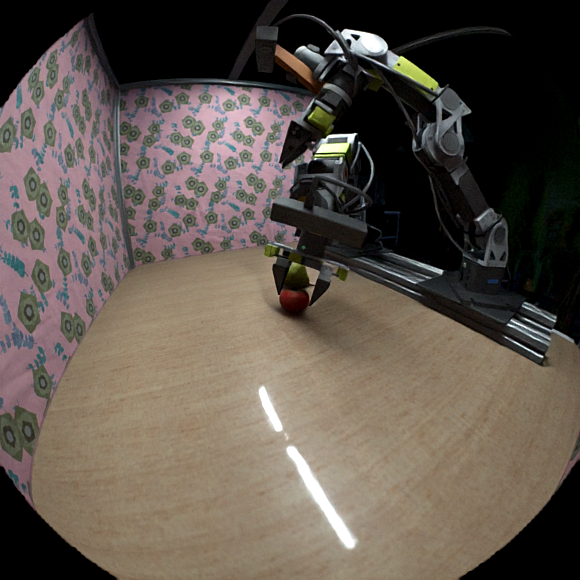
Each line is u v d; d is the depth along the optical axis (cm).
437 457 15.5
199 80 63.2
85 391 22.5
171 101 63.6
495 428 16.3
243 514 12.6
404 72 23.4
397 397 23.4
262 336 36.7
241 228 94.6
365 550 9.2
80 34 12.8
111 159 58.5
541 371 21.1
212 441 19.1
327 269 41.0
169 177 74.8
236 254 89.0
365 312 43.1
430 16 113.9
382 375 27.1
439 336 33.8
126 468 14.6
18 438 9.6
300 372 28.7
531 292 106.2
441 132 26.2
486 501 9.5
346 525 11.5
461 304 35.0
